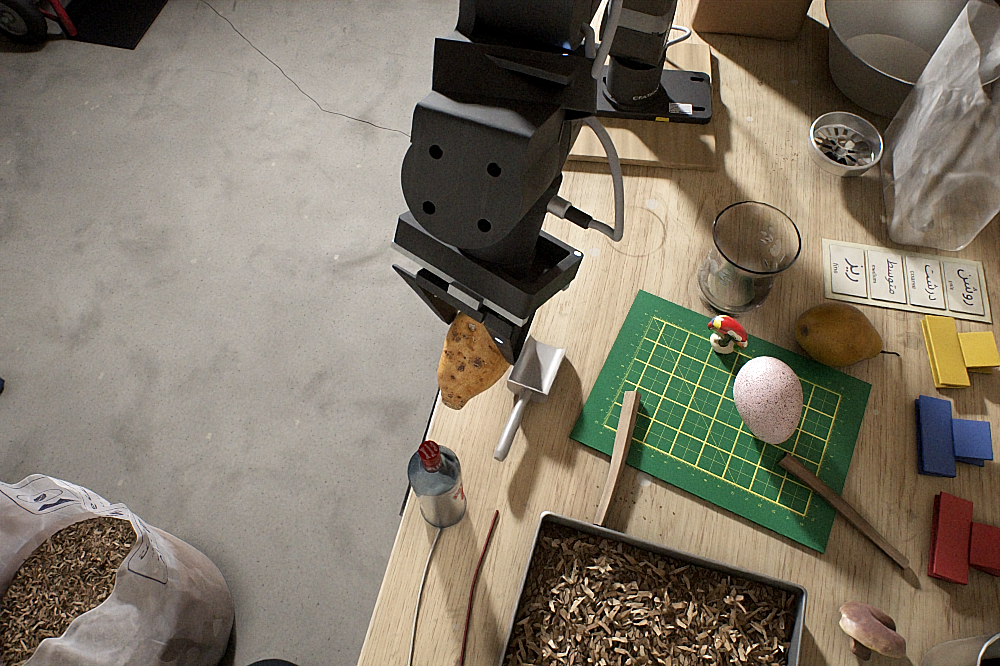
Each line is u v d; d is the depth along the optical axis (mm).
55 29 2105
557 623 576
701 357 708
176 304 1665
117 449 1504
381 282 1690
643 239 777
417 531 635
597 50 387
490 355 532
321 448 1504
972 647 522
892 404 688
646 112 835
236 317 1649
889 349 715
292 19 2112
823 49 912
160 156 1872
